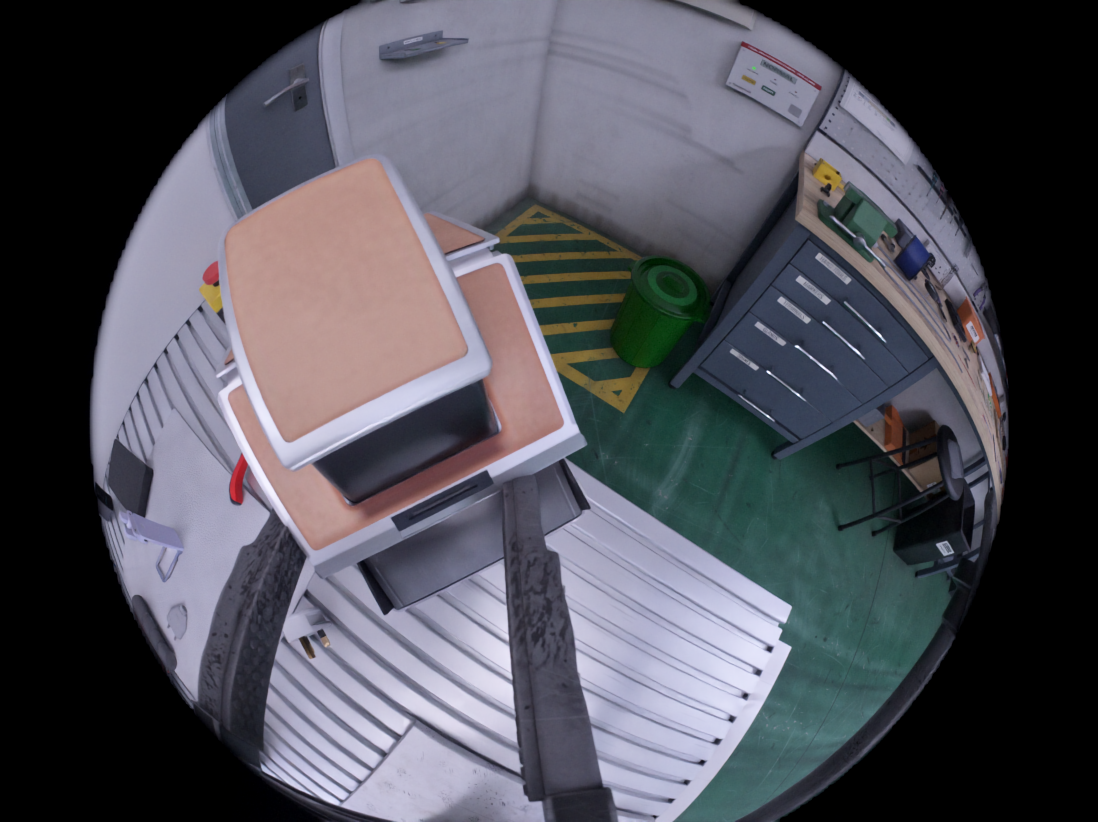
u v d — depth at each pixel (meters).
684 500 1.250
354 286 0.067
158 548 0.262
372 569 0.141
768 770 0.824
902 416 1.384
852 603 1.154
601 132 1.285
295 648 0.276
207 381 0.366
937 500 0.900
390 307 0.071
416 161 0.996
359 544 0.103
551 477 0.164
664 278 1.143
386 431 0.089
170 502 0.292
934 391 1.133
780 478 1.339
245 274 0.058
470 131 1.096
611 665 0.329
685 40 0.741
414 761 0.236
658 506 1.230
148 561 0.247
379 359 0.073
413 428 0.093
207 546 0.288
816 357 0.901
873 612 1.141
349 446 0.085
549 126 1.370
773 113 0.826
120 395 0.285
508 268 0.105
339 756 0.231
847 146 0.689
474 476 0.113
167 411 0.337
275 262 0.060
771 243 1.066
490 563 0.158
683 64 0.845
